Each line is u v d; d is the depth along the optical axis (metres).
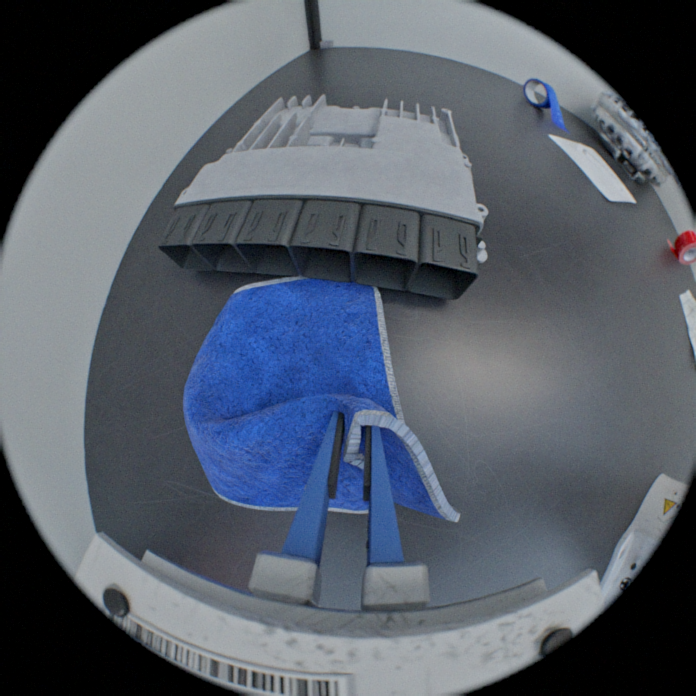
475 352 0.140
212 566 0.109
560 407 0.131
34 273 0.064
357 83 0.228
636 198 0.203
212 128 0.209
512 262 0.154
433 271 0.144
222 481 0.109
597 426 0.125
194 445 0.106
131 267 0.161
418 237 0.113
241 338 0.135
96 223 0.119
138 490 0.120
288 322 0.141
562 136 0.221
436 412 0.133
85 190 0.090
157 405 0.135
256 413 0.097
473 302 0.147
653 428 0.117
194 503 0.121
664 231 0.192
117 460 0.125
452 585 0.106
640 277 0.156
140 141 0.124
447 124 0.160
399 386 0.137
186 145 0.191
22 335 0.060
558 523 0.110
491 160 0.182
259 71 0.229
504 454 0.126
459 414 0.133
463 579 0.106
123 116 0.083
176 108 0.140
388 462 0.098
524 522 0.114
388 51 0.304
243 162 0.129
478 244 0.127
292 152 0.129
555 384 0.134
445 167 0.124
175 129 0.159
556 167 0.189
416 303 0.147
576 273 0.153
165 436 0.131
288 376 0.130
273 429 0.092
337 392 0.123
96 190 0.103
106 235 0.136
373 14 0.198
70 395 0.116
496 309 0.146
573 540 0.103
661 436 0.112
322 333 0.134
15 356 0.052
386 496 0.059
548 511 0.114
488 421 0.131
